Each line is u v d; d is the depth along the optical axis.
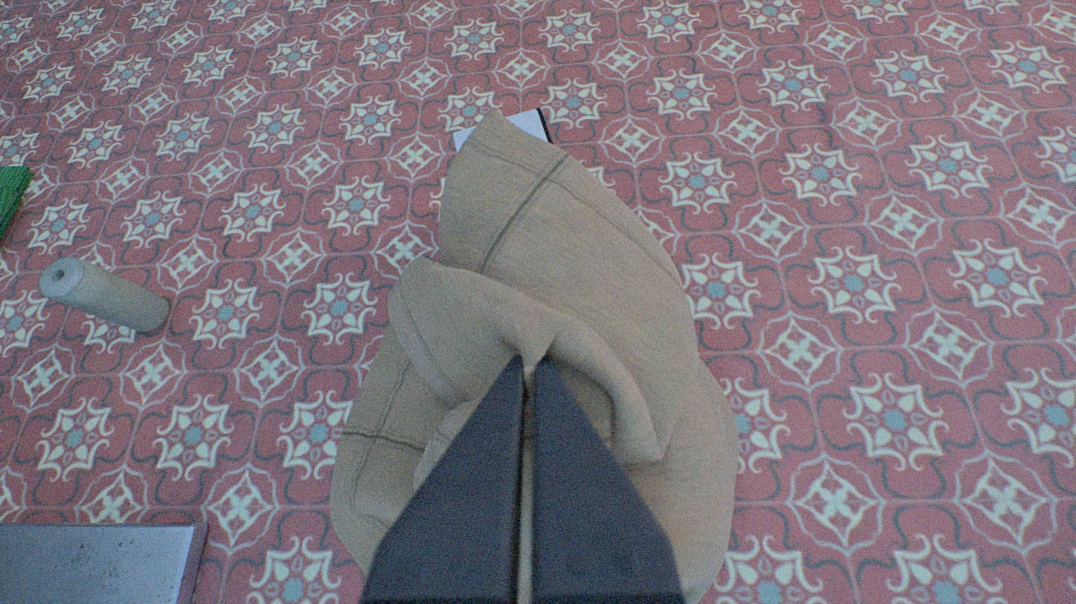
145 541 0.235
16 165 0.369
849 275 0.266
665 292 0.205
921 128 0.299
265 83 0.377
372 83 0.365
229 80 0.383
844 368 0.247
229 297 0.302
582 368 0.157
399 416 0.258
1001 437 0.227
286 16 0.408
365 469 0.239
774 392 0.246
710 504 0.178
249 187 0.336
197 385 0.280
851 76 0.321
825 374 0.246
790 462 0.232
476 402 0.178
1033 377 0.236
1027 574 0.205
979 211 0.273
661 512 0.174
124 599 0.225
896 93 0.312
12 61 0.423
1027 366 0.238
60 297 0.245
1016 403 0.232
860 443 0.232
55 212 0.346
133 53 0.409
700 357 0.256
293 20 0.405
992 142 0.290
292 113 0.361
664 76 0.338
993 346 0.243
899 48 0.327
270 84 0.376
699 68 0.337
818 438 0.235
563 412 0.135
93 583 0.229
